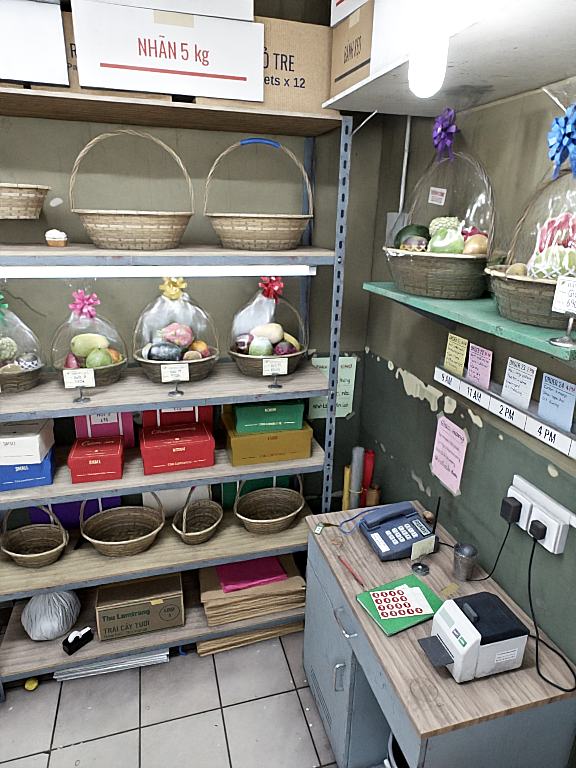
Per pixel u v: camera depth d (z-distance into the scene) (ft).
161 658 6.809
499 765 3.934
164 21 4.477
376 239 7.022
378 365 7.216
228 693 6.450
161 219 5.189
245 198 6.439
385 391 7.055
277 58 4.888
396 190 6.386
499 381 4.739
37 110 5.113
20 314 6.150
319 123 5.414
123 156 5.912
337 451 8.064
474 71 3.606
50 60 4.362
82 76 4.442
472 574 5.032
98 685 6.522
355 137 6.575
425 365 5.993
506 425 4.687
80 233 6.046
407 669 3.965
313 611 5.980
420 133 5.765
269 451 6.372
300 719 6.144
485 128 4.697
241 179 6.352
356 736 5.200
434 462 5.920
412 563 5.168
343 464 8.178
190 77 4.667
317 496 8.234
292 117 5.112
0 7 4.157
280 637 7.312
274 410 6.279
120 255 5.015
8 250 4.817
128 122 5.660
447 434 5.617
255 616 7.099
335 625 5.225
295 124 5.509
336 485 8.274
